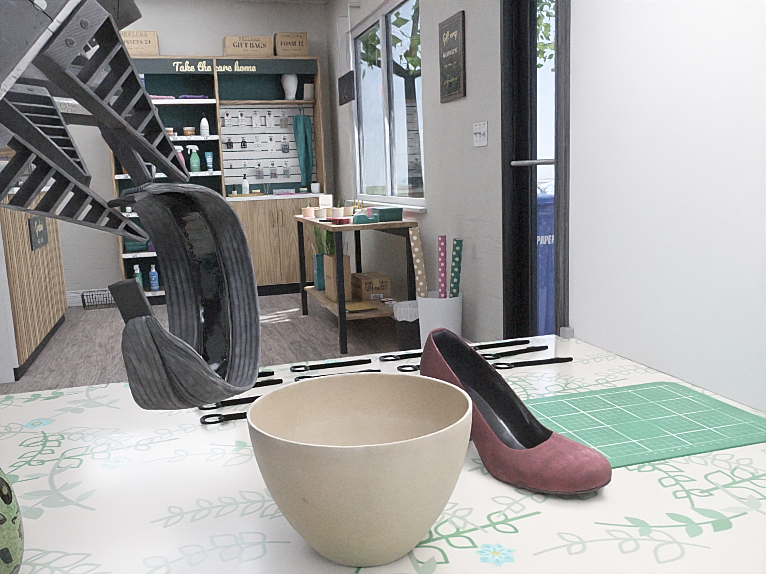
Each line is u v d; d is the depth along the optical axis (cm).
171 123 611.7
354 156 593.6
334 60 619.4
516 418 74.1
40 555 58.0
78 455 79.2
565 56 118.2
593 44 111.5
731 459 71.4
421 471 49.3
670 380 98.0
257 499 66.7
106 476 73.2
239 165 632.4
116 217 38.2
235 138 627.9
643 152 101.8
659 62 96.8
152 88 603.1
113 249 616.1
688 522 59.2
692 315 94.7
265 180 640.9
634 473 69.0
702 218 91.3
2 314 374.7
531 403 90.0
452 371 73.2
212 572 54.5
